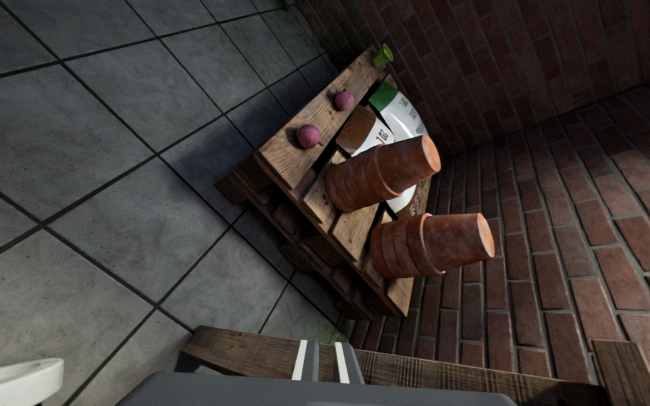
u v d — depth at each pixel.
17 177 0.550
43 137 0.595
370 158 0.701
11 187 0.540
